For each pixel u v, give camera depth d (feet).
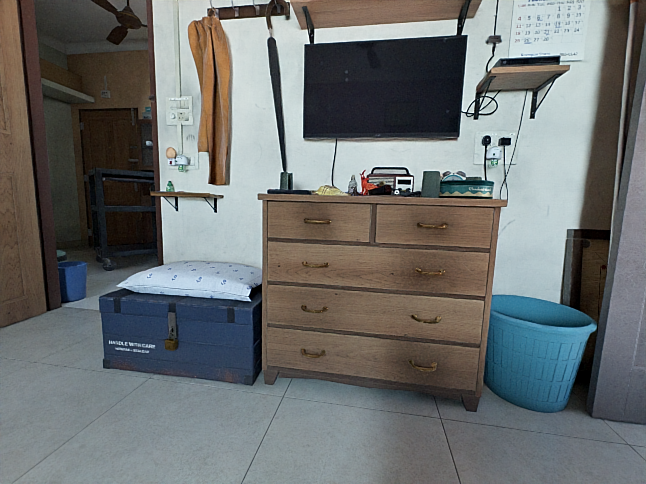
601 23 4.083
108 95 13.655
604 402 3.517
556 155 4.369
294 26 4.755
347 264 3.633
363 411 3.584
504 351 3.767
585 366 4.331
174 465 2.782
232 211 5.320
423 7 4.121
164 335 4.085
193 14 5.000
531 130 4.382
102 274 9.584
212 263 4.785
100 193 9.602
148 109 12.729
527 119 4.374
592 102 4.213
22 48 5.737
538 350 3.501
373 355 3.721
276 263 3.784
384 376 3.731
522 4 4.172
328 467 2.808
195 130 5.248
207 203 5.381
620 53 4.089
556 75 3.765
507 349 3.725
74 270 6.932
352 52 4.416
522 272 4.644
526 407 3.696
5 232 5.492
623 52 4.082
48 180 6.271
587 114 4.241
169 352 4.107
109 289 8.044
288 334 3.878
